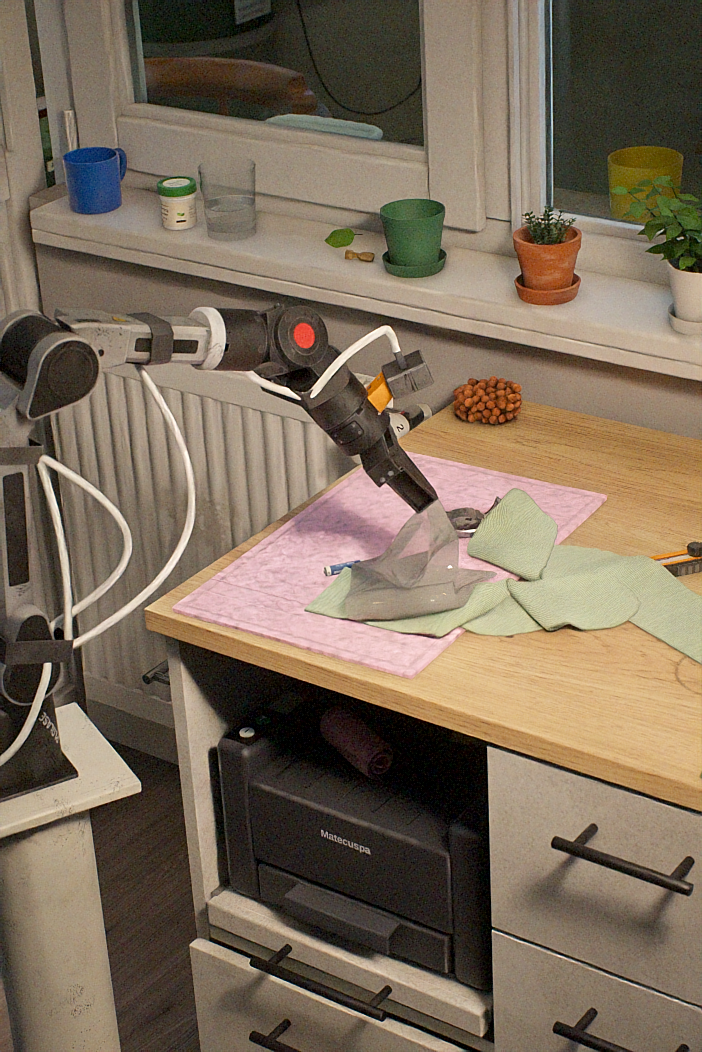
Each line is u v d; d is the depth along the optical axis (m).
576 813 1.890
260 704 2.294
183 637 2.100
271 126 2.725
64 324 1.814
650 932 1.897
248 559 2.191
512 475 2.337
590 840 1.893
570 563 2.147
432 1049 2.142
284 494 2.720
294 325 1.942
